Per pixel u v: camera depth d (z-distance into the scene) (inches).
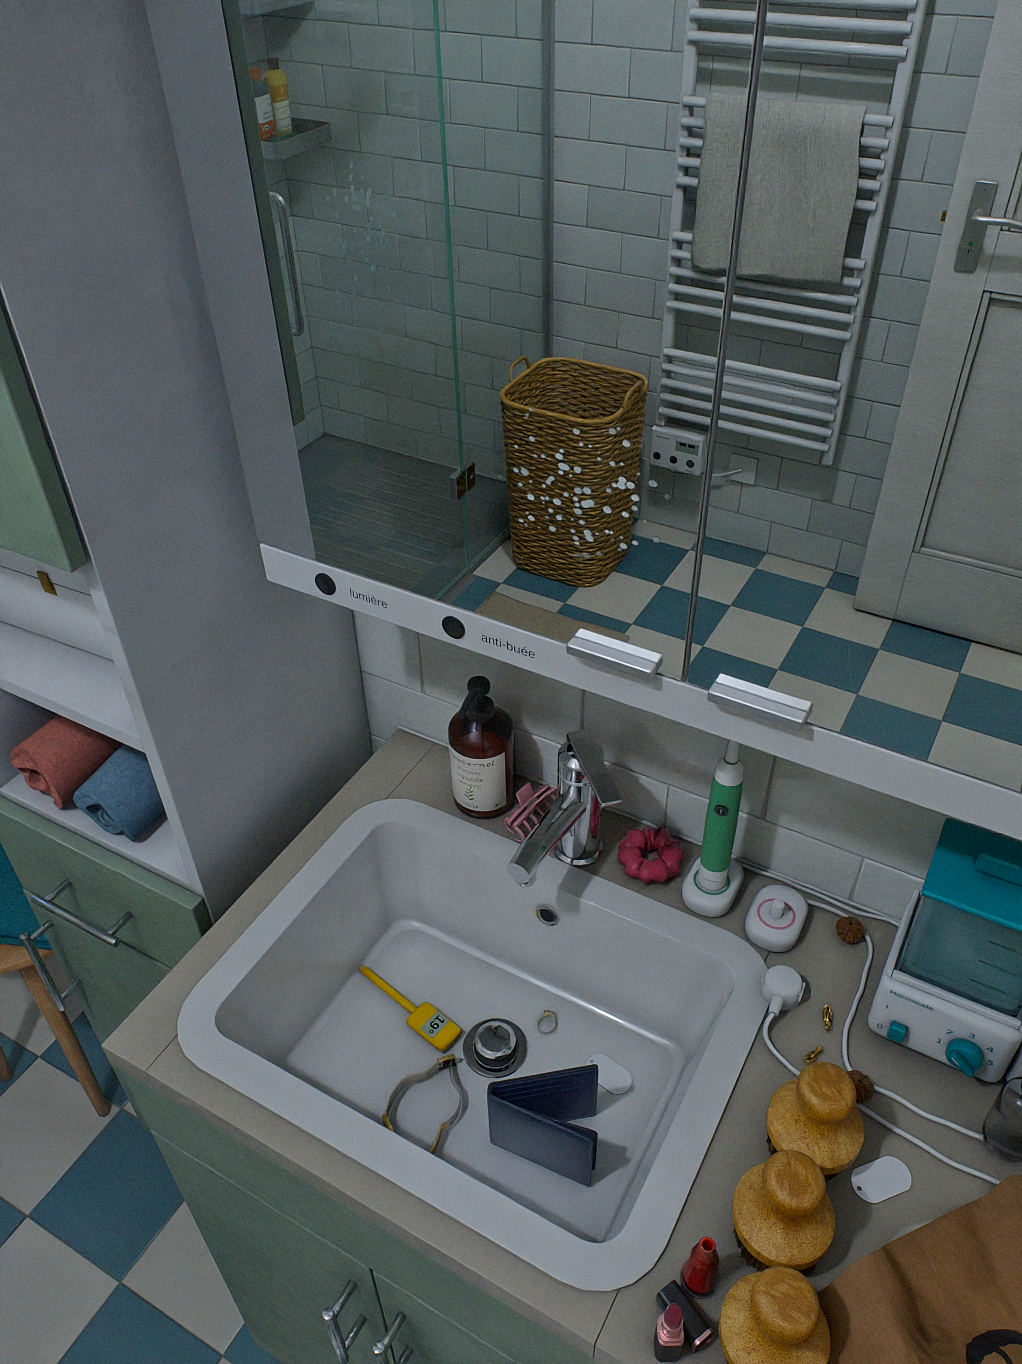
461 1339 37.11
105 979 53.88
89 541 32.52
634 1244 32.18
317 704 46.69
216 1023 38.25
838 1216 32.87
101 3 27.44
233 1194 41.12
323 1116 35.40
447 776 47.55
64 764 45.85
